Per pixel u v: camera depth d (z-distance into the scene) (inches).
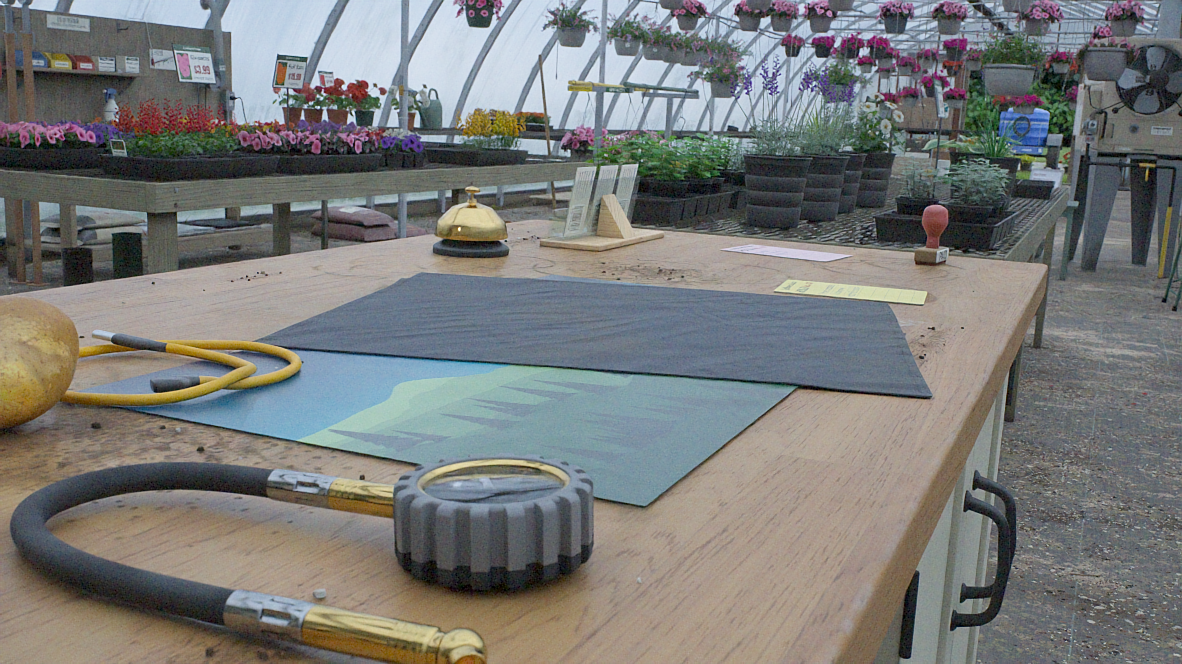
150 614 14.49
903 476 21.64
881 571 17.18
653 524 18.49
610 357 30.30
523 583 15.37
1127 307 288.84
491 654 13.85
